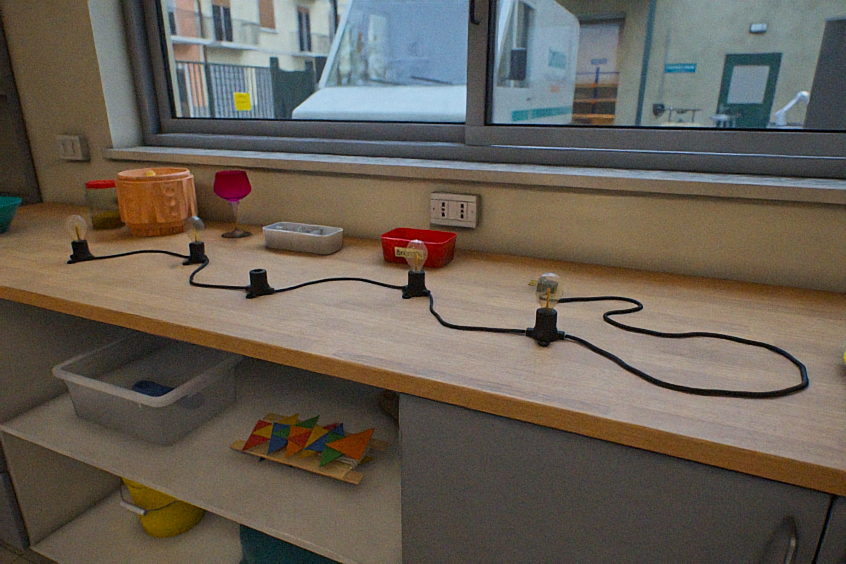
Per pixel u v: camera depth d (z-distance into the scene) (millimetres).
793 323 911
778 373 746
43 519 1502
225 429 1341
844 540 588
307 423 1292
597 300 1015
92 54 1694
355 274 1165
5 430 1361
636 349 817
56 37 1737
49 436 1314
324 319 929
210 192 1661
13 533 1470
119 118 1783
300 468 1200
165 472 1187
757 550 631
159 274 1166
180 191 1482
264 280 1042
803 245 1064
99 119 1765
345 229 1497
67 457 1543
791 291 1061
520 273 1171
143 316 942
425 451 793
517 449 726
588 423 651
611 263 1227
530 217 1273
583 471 695
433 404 762
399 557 967
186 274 1166
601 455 678
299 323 912
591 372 749
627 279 1132
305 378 1585
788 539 581
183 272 1179
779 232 1075
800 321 919
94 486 1634
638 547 695
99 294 1047
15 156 2003
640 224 1177
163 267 1214
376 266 1220
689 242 1147
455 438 764
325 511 1075
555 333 844
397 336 862
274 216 1586
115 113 1768
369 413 1409
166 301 1011
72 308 1017
